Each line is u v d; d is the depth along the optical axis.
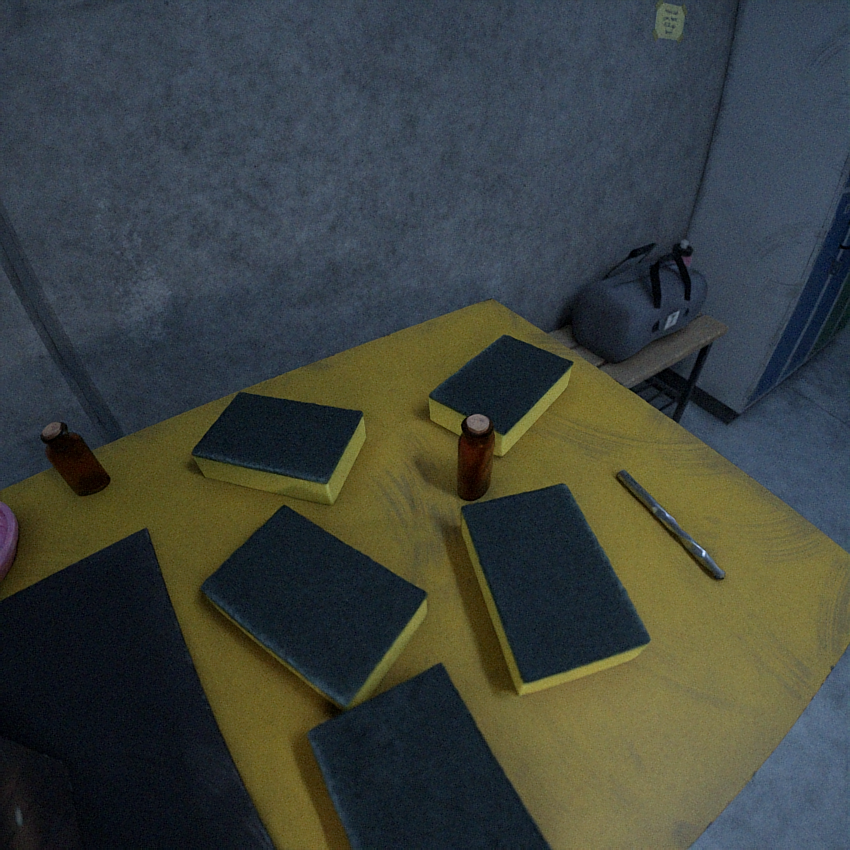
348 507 0.441
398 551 0.405
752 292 1.453
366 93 0.762
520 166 1.033
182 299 0.802
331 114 0.754
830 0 0.845
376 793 0.244
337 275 0.951
